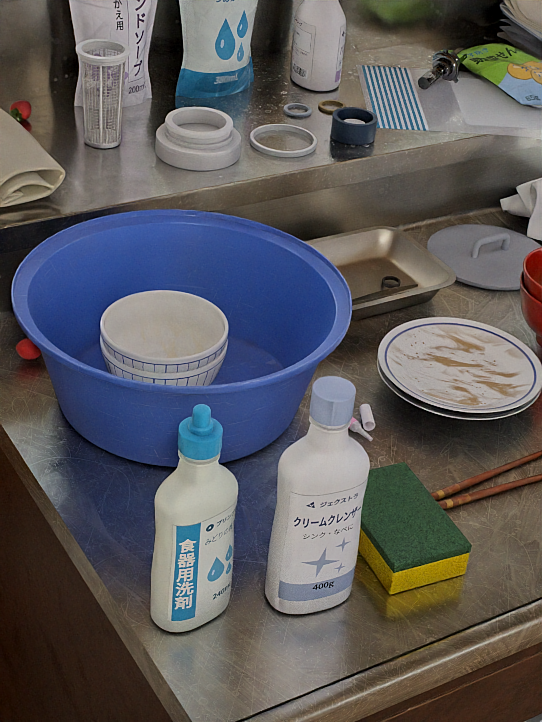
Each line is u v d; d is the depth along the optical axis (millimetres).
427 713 1102
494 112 1632
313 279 1271
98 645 1100
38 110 1528
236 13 1546
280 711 950
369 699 981
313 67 1623
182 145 1427
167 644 999
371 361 1345
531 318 1358
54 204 1339
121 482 1153
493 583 1084
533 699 1189
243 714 948
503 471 1205
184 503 938
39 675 1302
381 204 1550
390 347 1319
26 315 1158
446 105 1639
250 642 1007
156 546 974
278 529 998
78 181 1386
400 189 1553
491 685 1134
